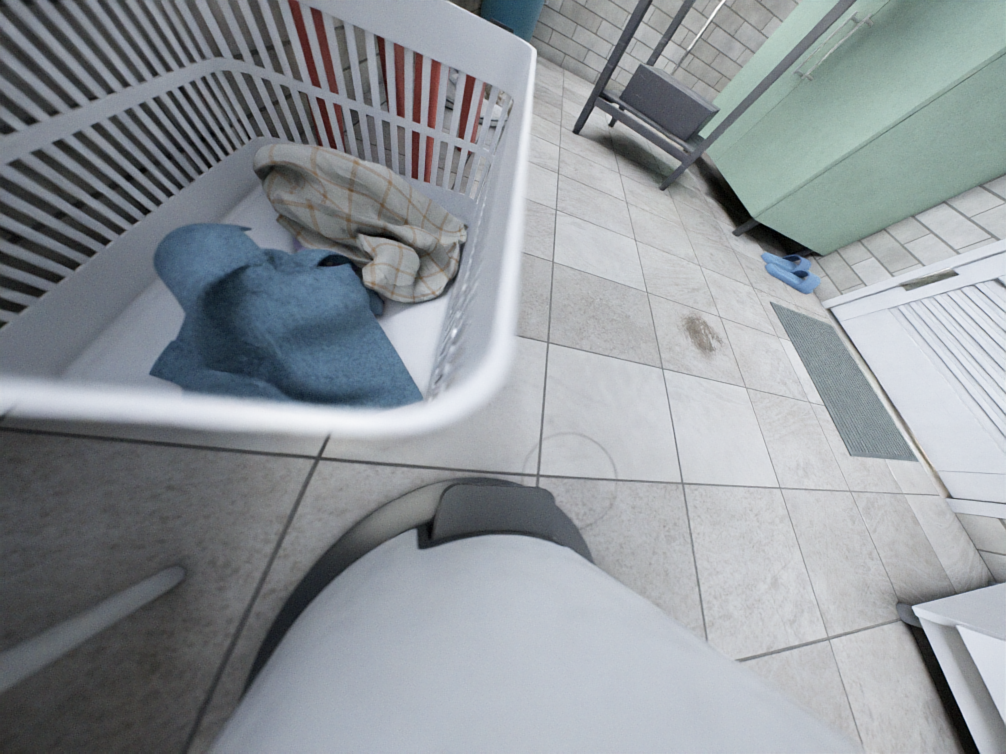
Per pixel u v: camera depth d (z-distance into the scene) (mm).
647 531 329
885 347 808
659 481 370
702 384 501
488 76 285
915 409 719
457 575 145
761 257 990
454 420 315
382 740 68
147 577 183
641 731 62
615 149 1013
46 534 176
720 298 699
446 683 81
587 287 520
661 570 311
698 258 774
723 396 506
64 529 180
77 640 125
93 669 158
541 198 628
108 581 176
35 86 166
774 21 1191
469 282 203
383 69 477
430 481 276
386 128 556
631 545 314
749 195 923
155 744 152
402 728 70
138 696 158
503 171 177
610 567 294
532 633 97
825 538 425
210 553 200
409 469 275
